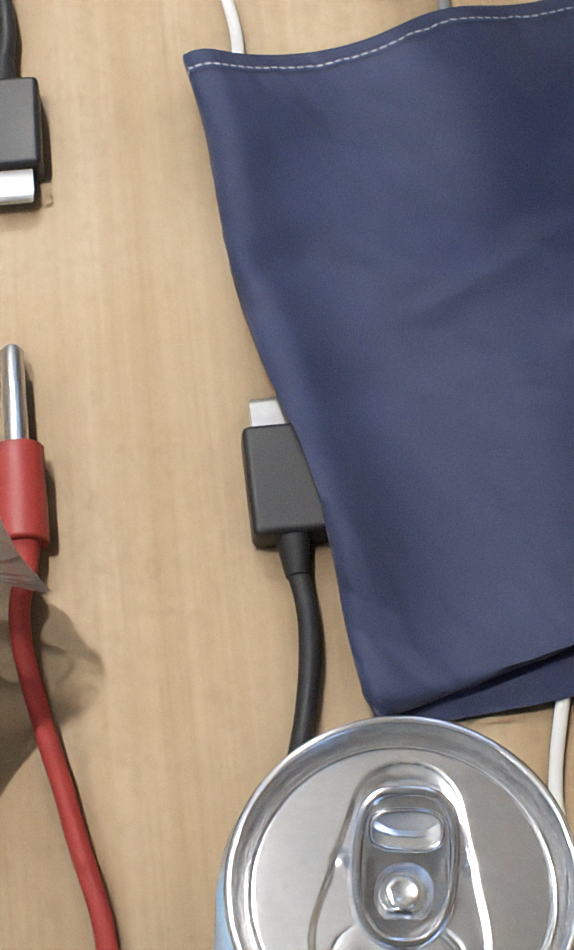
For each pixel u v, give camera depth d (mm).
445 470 470
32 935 426
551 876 286
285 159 505
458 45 519
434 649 451
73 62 526
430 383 482
